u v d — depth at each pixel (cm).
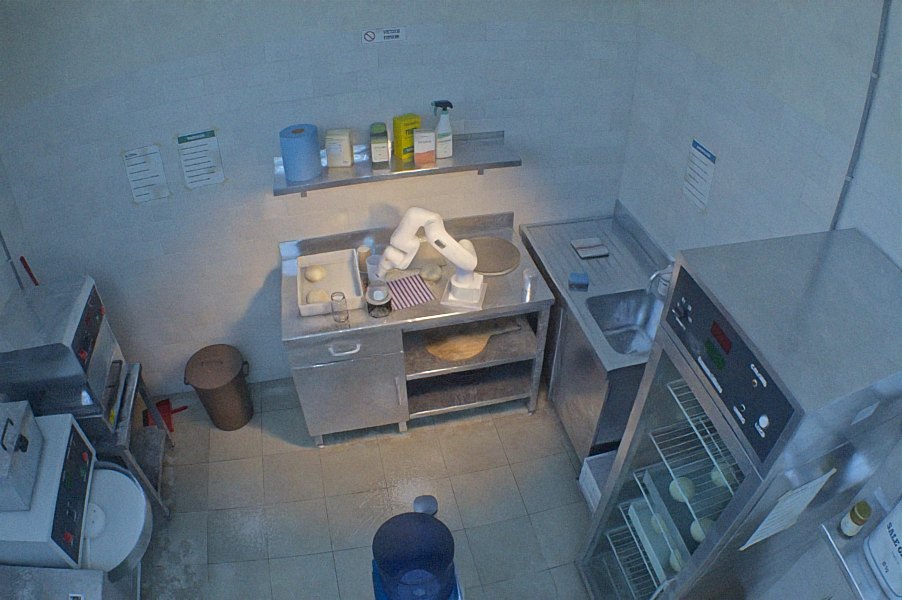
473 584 248.2
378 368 276.8
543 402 337.3
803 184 176.3
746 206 212.9
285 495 285.2
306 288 276.5
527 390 318.2
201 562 249.1
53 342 187.2
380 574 175.4
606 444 270.4
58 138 221.0
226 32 218.5
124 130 231.2
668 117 257.0
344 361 269.0
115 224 259.0
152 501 252.8
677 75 240.6
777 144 185.8
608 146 302.2
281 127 254.4
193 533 261.9
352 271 286.9
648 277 285.0
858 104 139.8
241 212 276.1
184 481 287.1
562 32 255.3
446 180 293.8
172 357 320.4
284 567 251.8
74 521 174.2
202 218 272.0
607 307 279.8
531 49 258.2
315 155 247.8
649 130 277.0
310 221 289.6
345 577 249.8
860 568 129.1
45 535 150.0
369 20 232.6
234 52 225.4
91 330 214.8
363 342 264.4
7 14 172.3
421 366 290.9
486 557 259.7
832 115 153.2
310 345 258.1
